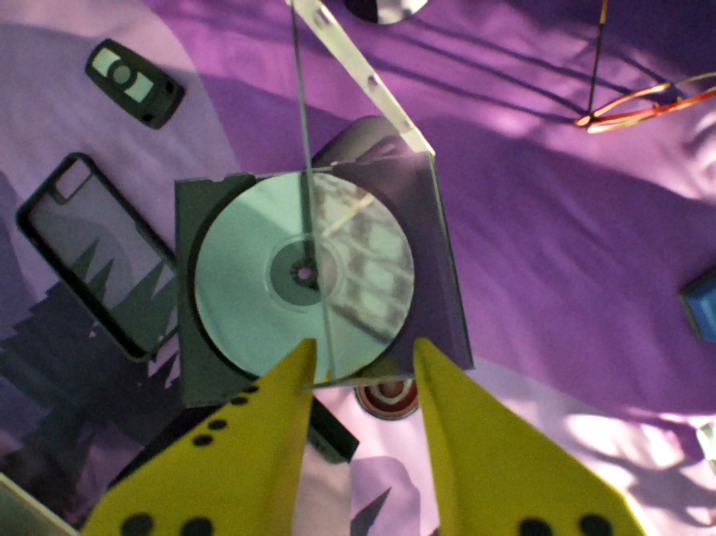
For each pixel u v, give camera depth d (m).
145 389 0.342
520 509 0.058
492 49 0.323
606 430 0.345
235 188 0.225
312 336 0.209
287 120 0.327
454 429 0.078
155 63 0.323
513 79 0.325
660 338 0.340
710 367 0.342
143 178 0.330
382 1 0.299
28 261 0.334
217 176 0.330
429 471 0.347
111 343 0.339
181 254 0.214
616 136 0.328
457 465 0.069
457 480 0.067
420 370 0.109
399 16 0.315
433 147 0.328
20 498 0.325
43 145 0.327
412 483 0.348
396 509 0.350
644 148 0.329
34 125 0.326
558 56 0.323
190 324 0.205
